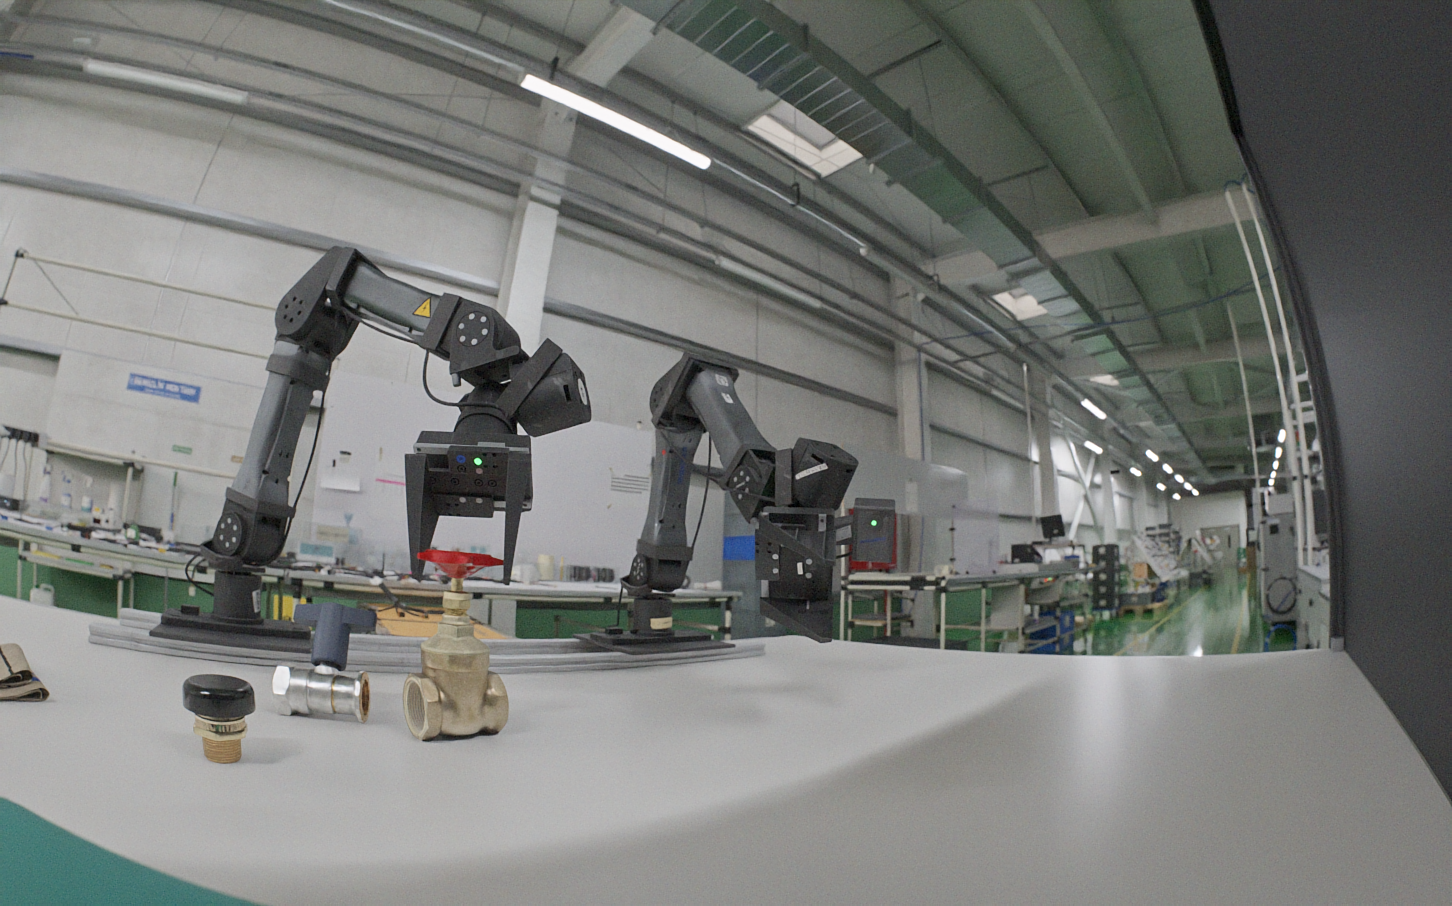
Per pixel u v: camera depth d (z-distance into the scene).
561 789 0.321
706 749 0.428
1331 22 0.156
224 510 0.516
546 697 0.564
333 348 0.591
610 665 0.757
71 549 1.137
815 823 0.287
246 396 3.382
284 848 0.174
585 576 3.443
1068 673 0.653
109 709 0.232
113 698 0.252
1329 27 0.162
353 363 4.121
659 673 0.749
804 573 0.576
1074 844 0.221
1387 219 0.191
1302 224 0.438
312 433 3.839
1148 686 0.518
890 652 0.951
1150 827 0.216
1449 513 0.161
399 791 0.273
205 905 0.060
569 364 0.539
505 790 0.306
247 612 0.509
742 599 5.625
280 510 0.550
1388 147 0.156
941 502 6.034
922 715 0.521
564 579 3.504
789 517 0.576
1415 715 0.180
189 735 0.252
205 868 0.134
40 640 0.282
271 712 0.347
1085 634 7.000
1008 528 11.253
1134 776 0.289
